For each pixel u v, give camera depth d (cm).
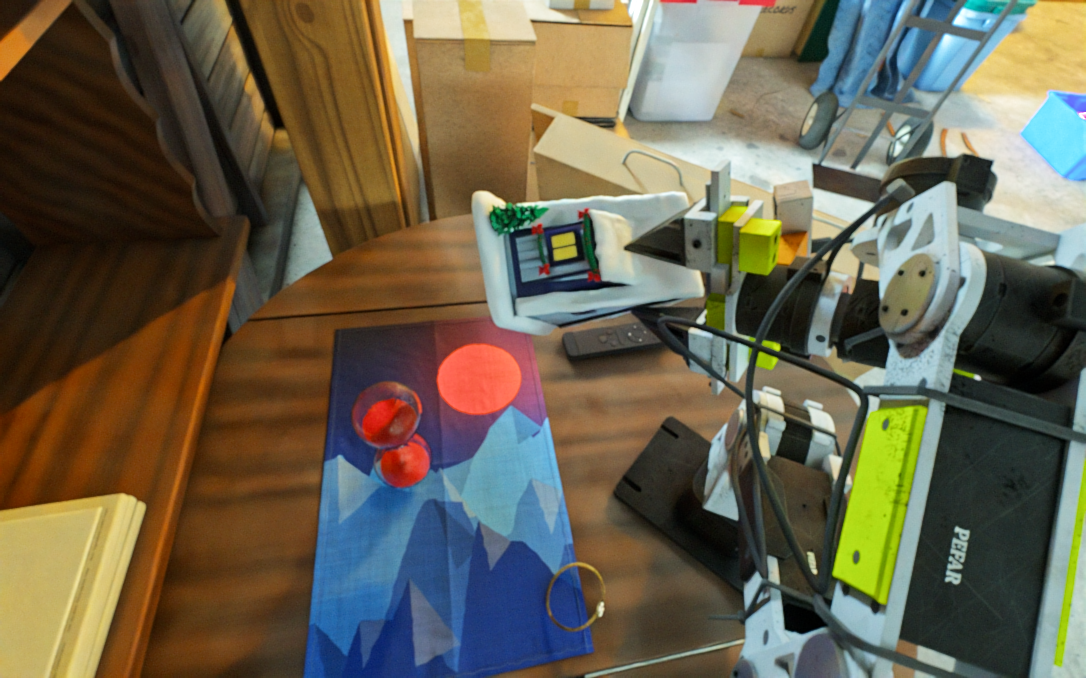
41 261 65.3
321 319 67.2
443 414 60.4
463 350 66.3
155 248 68.5
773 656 26.3
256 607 46.9
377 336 66.3
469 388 63.0
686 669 47.4
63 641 39.2
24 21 40.5
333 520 52.1
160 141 59.4
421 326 68.0
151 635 44.9
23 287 62.6
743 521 34.1
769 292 34.7
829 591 31.4
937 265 22.9
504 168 118.2
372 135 76.3
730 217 34.6
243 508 52.0
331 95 70.6
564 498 56.0
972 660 19.8
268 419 58.1
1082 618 124.0
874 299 31.4
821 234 73.1
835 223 69.4
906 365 24.2
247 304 132.7
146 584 45.0
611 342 67.5
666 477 57.5
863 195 222.9
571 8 139.4
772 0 204.4
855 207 218.1
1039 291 21.5
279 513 52.1
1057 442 21.2
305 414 58.9
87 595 41.2
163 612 46.0
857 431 25.7
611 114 158.0
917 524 20.7
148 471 50.9
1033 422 21.1
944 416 21.7
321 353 64.1
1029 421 21.1
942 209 24.3
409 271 74.1
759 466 27.3
